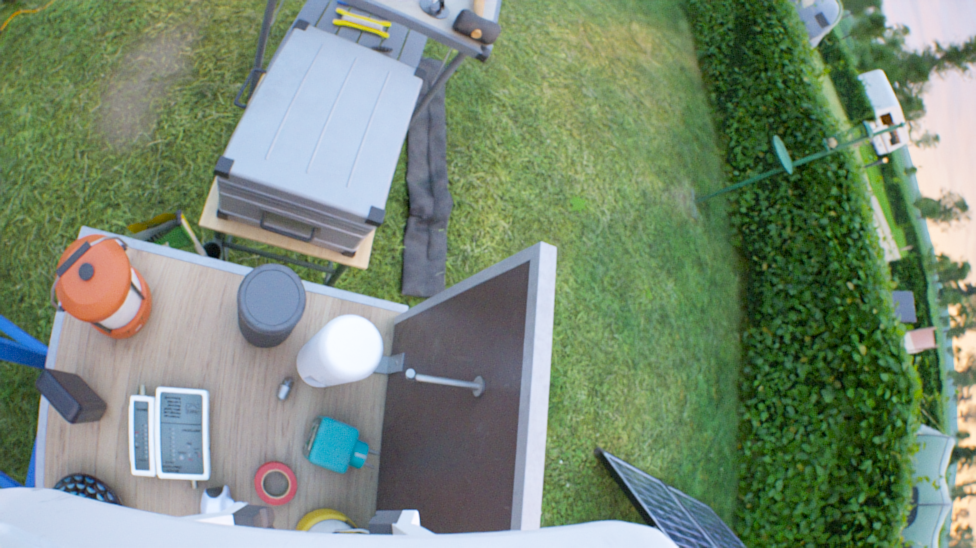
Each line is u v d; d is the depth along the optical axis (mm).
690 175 2704
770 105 2630
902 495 1552
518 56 1939
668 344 2211
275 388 491
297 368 498
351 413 545
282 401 493
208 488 394
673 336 2222
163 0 906
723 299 2665
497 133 1762
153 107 938
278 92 617
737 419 2513
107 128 839
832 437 1914
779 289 2357
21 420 607
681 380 2215
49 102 687
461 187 1607
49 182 712
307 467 496
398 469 491
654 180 2416
